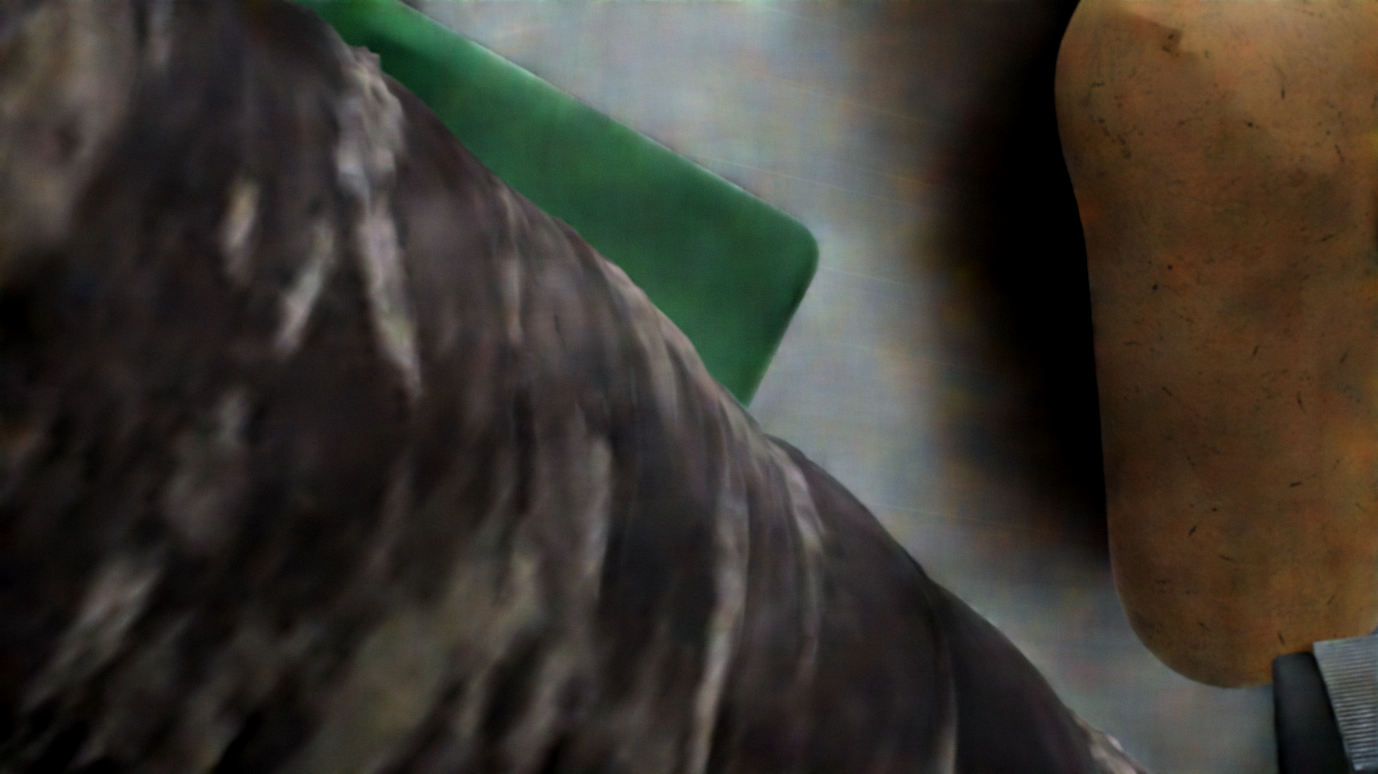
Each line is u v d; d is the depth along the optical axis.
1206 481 0.590
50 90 0.121
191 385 0.124
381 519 0.127
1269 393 0.579
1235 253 0.564
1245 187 0.555
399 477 0.128
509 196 0.139
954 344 0.599
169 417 0.124
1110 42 0.562
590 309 0.137
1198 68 0.552
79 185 0.121
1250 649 0.606
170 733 0.128
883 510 0.601
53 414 0.122
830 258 0.577
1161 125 0.556
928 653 0.145
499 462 0.131
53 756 0.129
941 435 0.603
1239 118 0.551
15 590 0.124
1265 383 0.578
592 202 0.517
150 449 0.124
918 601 0.147
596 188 0.517
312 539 0.126
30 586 0.124
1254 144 0.552
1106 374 0.595
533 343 0.134
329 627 0.127
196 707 0.127
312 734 0.129
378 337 0.128
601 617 0.132
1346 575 0.602
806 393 0.583
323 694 0.128
